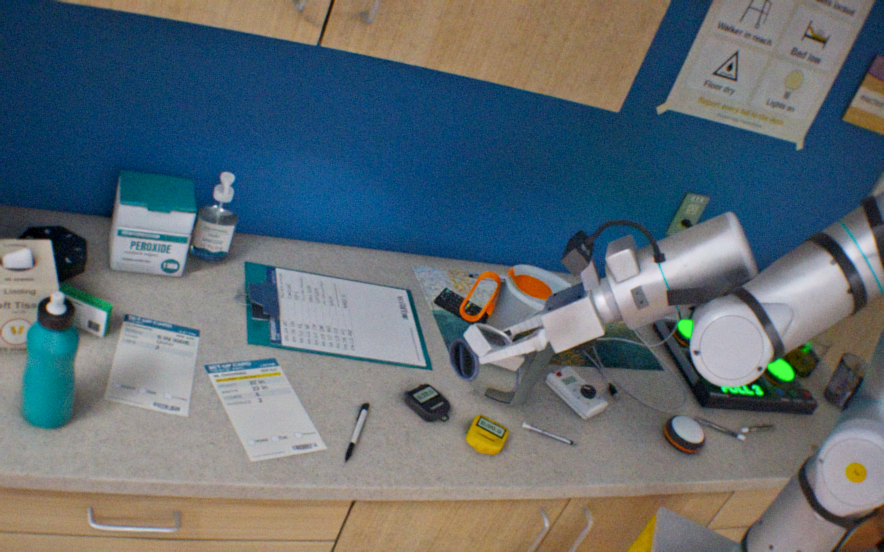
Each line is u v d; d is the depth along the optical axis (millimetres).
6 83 1385
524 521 1515
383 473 1326
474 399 1543
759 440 1740
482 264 1923
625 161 1872
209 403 1317
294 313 1559
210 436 1264
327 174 1687
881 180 2135
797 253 1011
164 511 1242
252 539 1337
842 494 1088
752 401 1795
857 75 1904
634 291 1151
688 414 1729
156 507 1232
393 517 1399
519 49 1264
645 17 1285
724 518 1739
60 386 1125
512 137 1753
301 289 1622
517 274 1496
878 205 968
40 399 1124
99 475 1134
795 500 1159
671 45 1718
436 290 1778
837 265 970
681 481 1549
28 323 1226
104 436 1191
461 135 1717
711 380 1022
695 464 1604
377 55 1208
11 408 1165
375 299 1676
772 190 2055
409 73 1602
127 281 1474
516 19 1232
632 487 1502
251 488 1223
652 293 1144
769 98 1872
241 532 1319
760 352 996
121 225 1429
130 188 1439
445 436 1441
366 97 1608
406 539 1448
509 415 1540
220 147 1585
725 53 1763
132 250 1465
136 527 1198
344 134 1643
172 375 1335
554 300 1235
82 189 1552
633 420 1651
